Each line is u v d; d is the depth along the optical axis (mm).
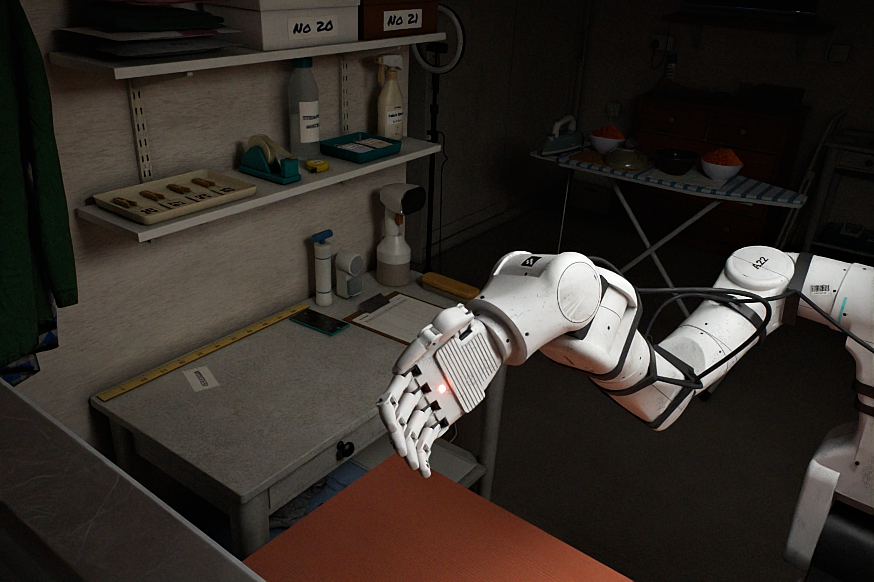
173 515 93
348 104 1982
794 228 4599
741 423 2937
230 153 1732
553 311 703
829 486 1183
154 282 1667
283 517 1784
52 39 1347
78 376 1583
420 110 3876
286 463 1437
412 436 648
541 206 5244
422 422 662
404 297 2110
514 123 4706
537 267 727
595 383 915
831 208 4462
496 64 4299
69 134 1419
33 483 98
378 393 1669
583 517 2418
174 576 85
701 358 1056
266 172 1670
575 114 5281
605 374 794
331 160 1839
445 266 4217
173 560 87
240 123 1730
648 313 3780
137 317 1658
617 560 2257
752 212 4355
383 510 1279
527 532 1246
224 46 1394
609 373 792
